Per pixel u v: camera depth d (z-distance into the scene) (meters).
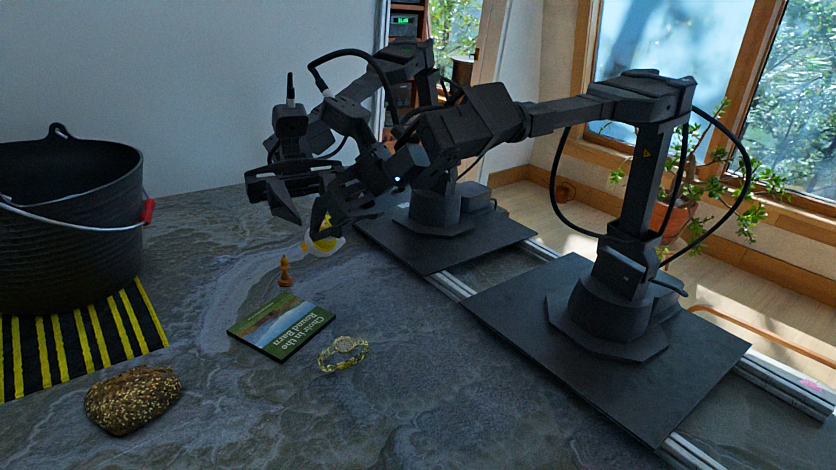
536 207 3.327
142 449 0.579
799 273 2.554
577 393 0.687
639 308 0.752
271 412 0.646
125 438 0.591
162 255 0.970
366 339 0.796
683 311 0.895
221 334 0.775
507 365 0.771
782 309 2.416
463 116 0.470
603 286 0.796
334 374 0.719
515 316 0.833
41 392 0.641
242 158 1.307
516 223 1.181
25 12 0.902
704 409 0.723
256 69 1.225
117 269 0.814
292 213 0.622
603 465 0.618
